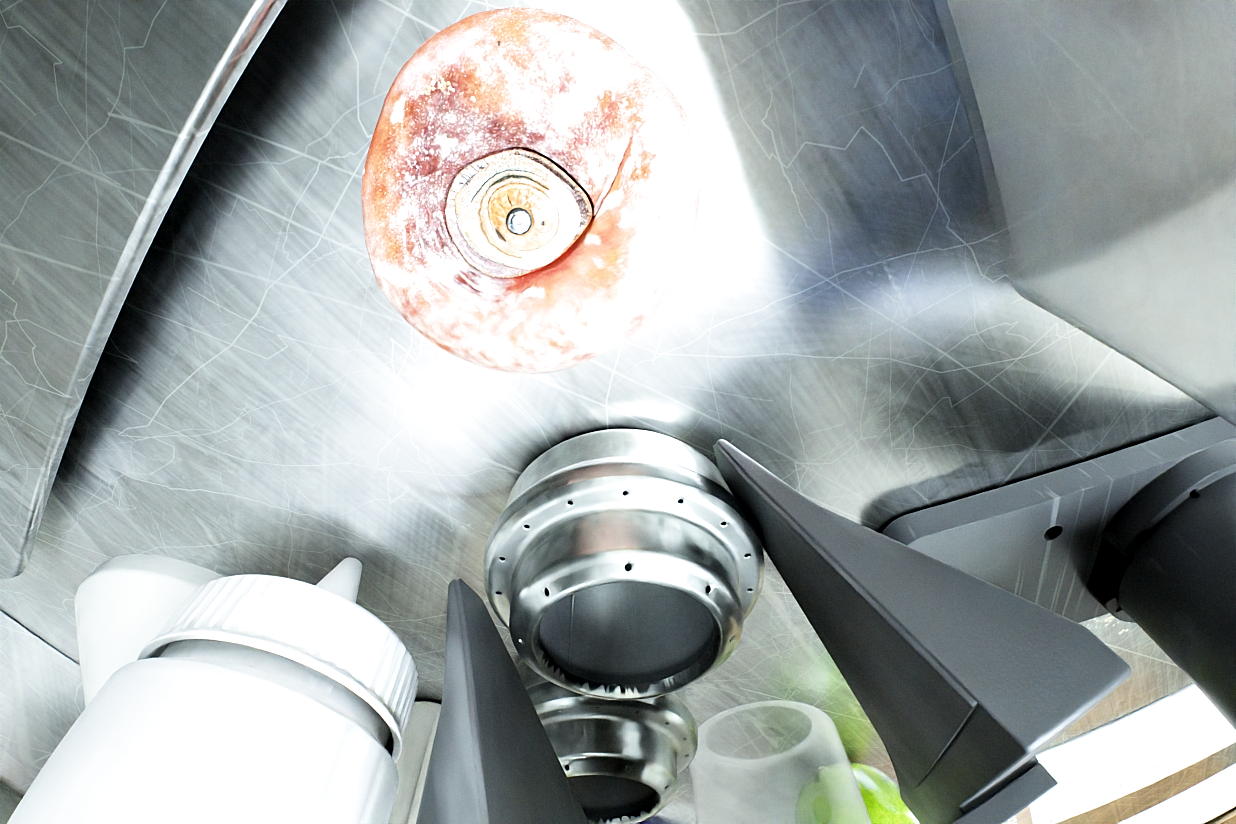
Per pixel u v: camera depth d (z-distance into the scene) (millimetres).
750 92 93
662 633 131
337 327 117
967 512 137
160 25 68
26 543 127
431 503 143
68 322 93
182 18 67
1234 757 272
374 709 108
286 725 84
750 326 117
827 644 114
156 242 106
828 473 138
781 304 114
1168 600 117
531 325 95
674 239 88
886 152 98
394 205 87
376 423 130
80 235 84
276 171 99
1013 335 117
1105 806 285
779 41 88
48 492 121
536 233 90
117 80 71
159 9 66
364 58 89
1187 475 120
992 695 63
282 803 75
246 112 93
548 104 80
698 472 118
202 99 74
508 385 125
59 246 85
